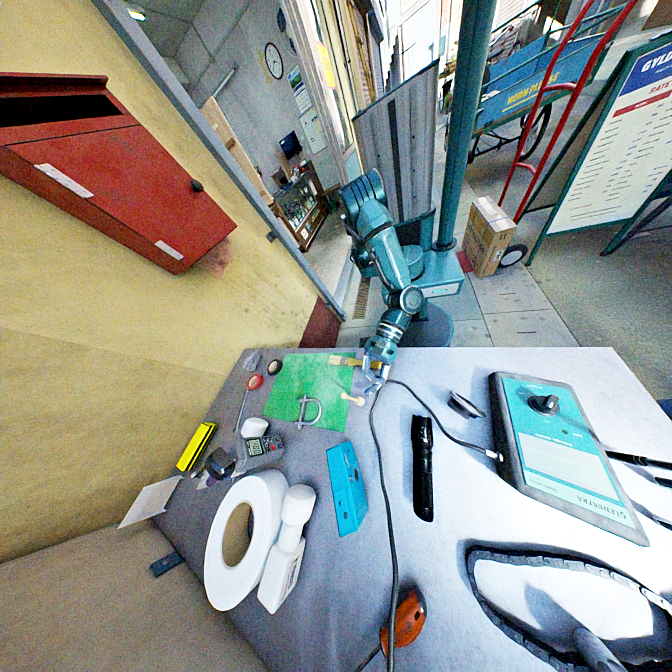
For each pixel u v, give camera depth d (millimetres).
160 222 398
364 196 263
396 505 249
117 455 385
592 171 801
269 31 2222
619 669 129
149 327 441
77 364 344
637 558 163
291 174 3487
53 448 318
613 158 758
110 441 377
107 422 375
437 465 256
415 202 455
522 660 158
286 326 918
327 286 2106
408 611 183
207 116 1780
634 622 149
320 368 453
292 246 920
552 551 182
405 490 254
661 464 148
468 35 246
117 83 410
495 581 185
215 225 512
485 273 1236
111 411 380
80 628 221
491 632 171
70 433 334
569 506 161
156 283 457
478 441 253
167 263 446
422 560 212
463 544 207
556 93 1343
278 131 3064
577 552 176
